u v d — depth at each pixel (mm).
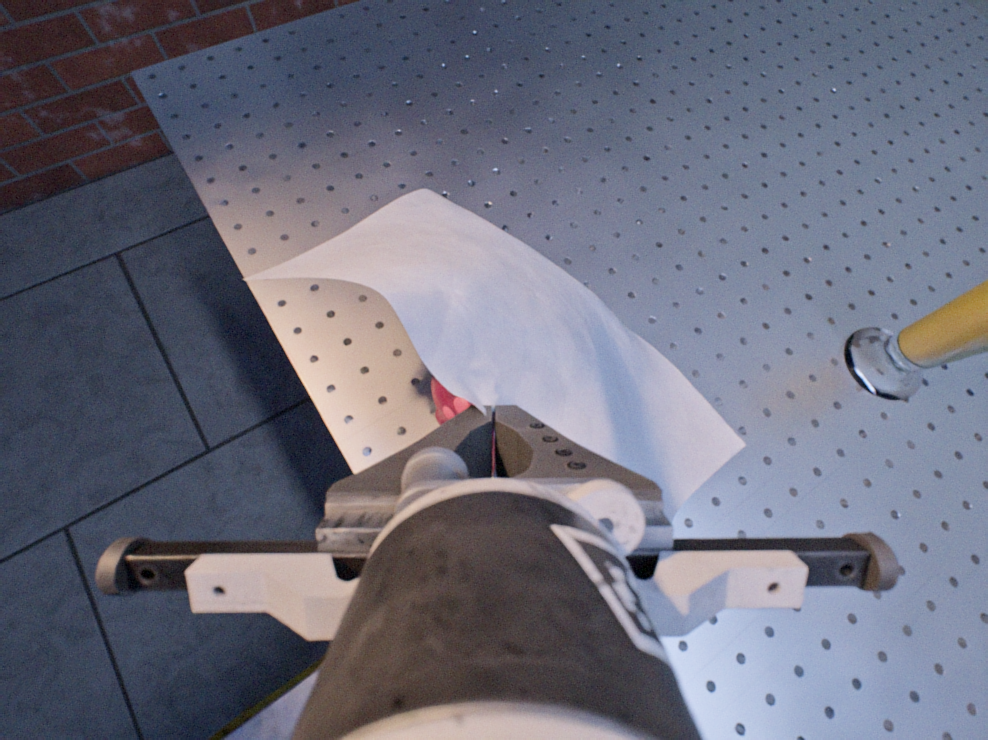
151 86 389
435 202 293
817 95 456
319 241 351
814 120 444
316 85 405
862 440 332
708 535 300
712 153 417
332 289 338
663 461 300
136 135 1234
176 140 372
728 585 100
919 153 440
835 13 505
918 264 393
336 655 61
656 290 361
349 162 379
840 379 348
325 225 356
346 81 409
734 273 373
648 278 365
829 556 105
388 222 267
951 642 290
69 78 1060
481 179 384
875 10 514
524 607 56
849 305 376
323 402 308
